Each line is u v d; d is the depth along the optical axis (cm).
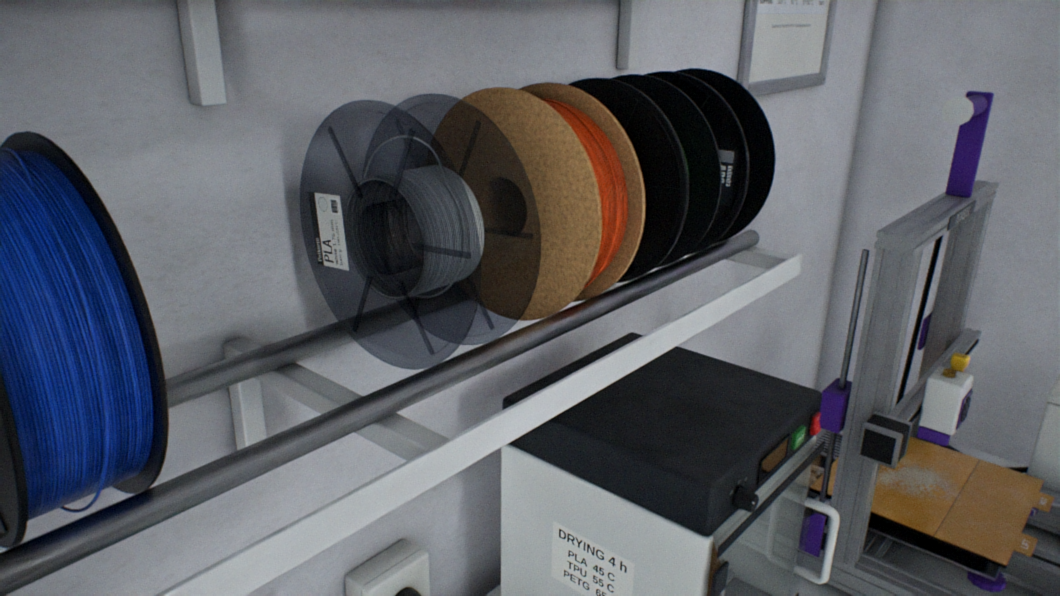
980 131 97.4
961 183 100.2
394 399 53.1
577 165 61.0
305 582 78.8
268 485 72.3
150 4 54.5
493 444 53.7
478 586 102.2
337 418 50.0
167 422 37.8
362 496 45.3
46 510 38.1
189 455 65.4
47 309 33.8
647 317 119.0
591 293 71.5
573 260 63.7
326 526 43.8
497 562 104.2
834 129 159.0
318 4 64.3
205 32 55.9
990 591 94.3
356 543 83.0
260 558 40.8
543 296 67.0
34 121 50.9
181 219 59.9
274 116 63.7
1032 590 102.7
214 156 60.7
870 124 166.9
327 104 67.2
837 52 150.3
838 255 178.7
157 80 56.1
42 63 50.5
